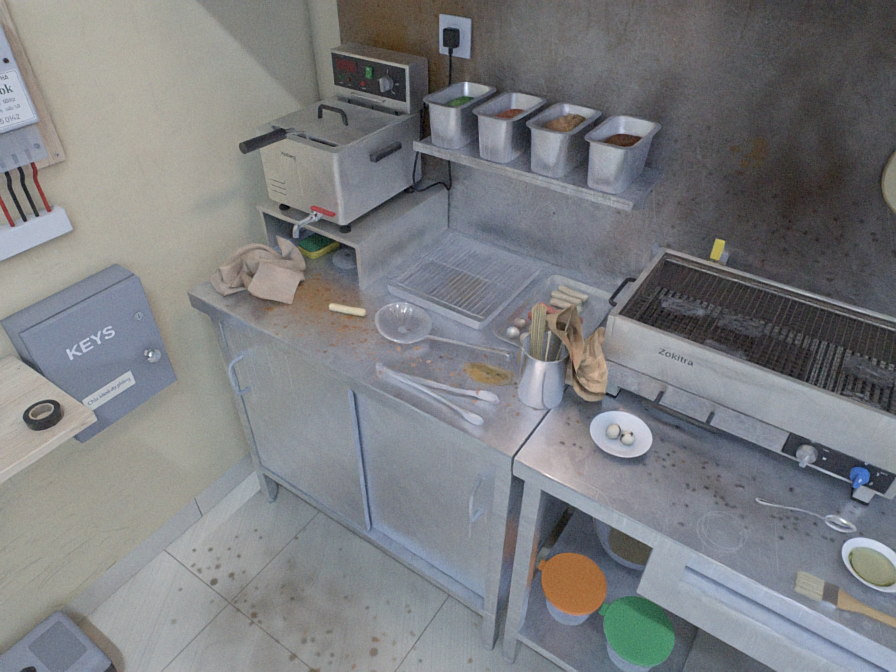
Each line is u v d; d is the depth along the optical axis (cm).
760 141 116.6
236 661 164.7
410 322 139.3
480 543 144.0
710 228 131.1
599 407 119.8
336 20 158.6
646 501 103.1
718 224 129.7
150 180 142.1
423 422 120.4
